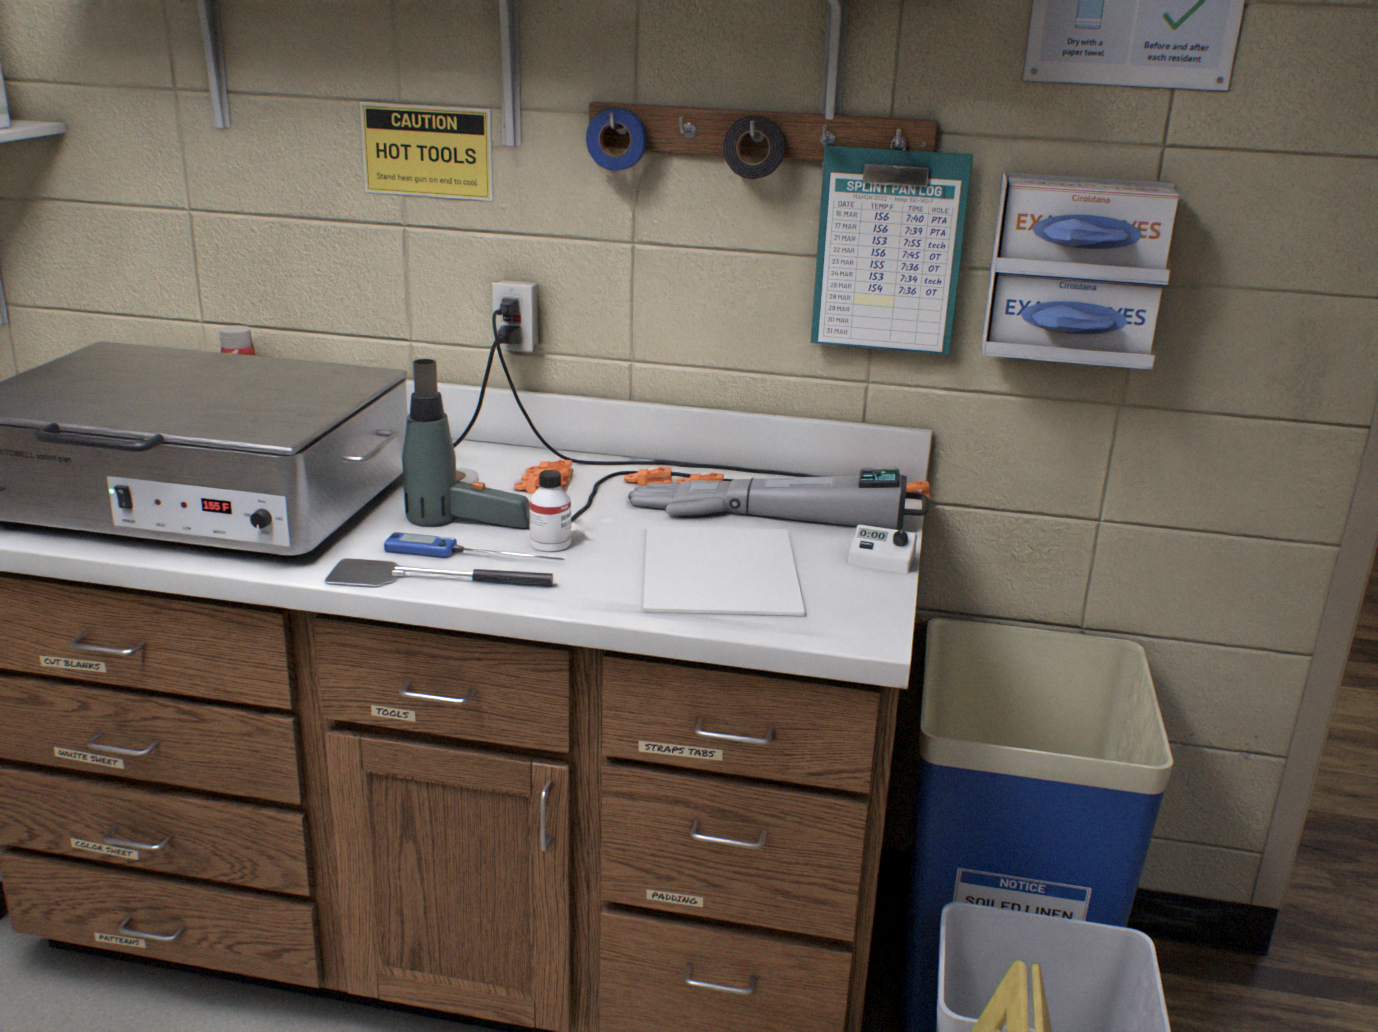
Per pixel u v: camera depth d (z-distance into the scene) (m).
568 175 2.129
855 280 2.068
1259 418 2.053
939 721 2.334
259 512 1.766
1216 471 2.098
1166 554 2.167
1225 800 2.315
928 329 2.074
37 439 1.758
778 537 1.958
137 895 2.089
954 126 1.981
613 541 1.939
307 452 1.772
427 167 2.168
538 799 1.855
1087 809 1.906
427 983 2.034
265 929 2.061
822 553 1.924
